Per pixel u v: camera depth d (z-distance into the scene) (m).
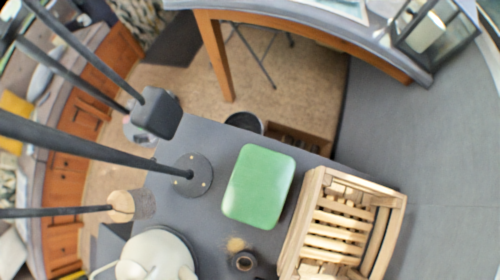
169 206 0.351
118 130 1.021
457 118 0.188
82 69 0.567
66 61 0.474
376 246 0.285
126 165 0.152
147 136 0.899
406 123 0.375
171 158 0.363
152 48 1.101
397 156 0.395
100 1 0.397
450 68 0.190
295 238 0.267
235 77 1.054
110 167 0.989
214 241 0.343
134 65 1.059
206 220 0.348
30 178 0.404
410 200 0.302
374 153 0.526
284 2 0.272
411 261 0.231
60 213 0.099
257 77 1.053
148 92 0.211
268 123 0.902
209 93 1.041
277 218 0.295
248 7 0.294
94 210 0.153
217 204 0.352
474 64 0.111
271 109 1.025
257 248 0.341
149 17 0.887
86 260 0.897
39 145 0.050
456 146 0.190
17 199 0.369
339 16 0.268
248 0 0.276
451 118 0.206
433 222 0.214
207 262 0.337
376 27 0.268
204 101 1.034
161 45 1.102
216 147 0.365
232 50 1.084
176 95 1.043
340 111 1.007
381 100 0.539
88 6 0.362
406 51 0.247
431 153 0.264
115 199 0.194
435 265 0.168
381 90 0.547
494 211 0.080
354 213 0.310
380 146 0.497
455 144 0.193
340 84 1.049
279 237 0.343
